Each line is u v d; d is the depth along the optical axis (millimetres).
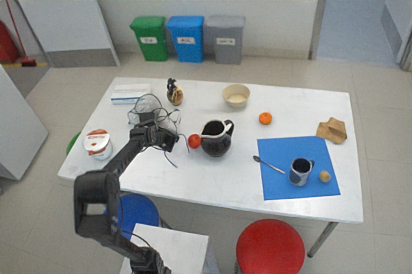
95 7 2510
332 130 1291
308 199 1112
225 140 1226
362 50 2851
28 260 1779
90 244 1833
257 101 1490
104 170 596
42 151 2427
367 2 3563
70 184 2166
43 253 1809
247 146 1314
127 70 3034
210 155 1264
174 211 1936
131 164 1321
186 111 1500
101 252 1791
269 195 1144
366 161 2000
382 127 2178
